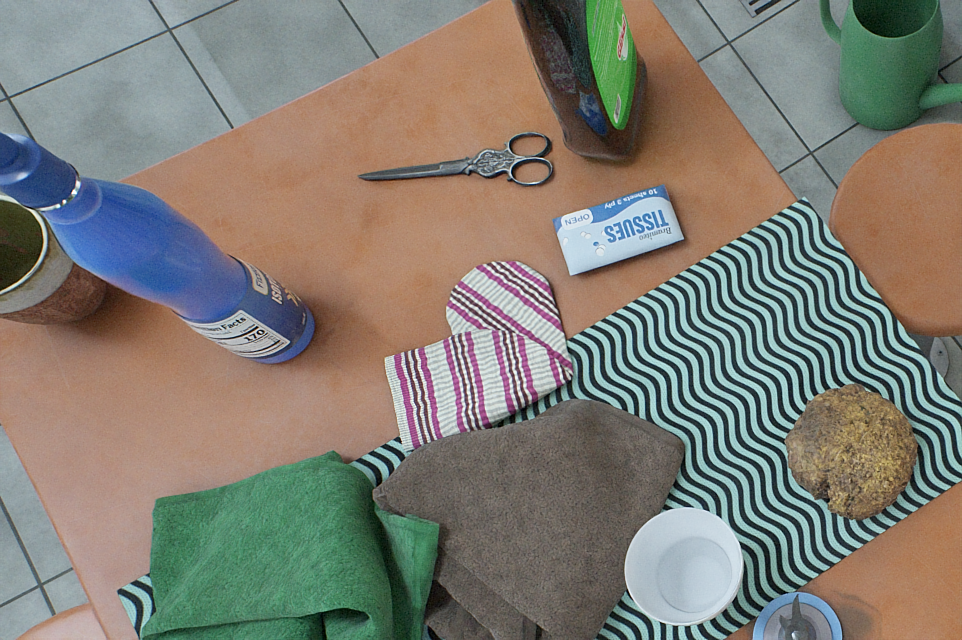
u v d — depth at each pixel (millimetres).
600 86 688
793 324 724
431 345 729
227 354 739
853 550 667
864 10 1598
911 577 660
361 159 787
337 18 1766
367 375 729
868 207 1098
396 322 742
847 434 649
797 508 678
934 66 1559
